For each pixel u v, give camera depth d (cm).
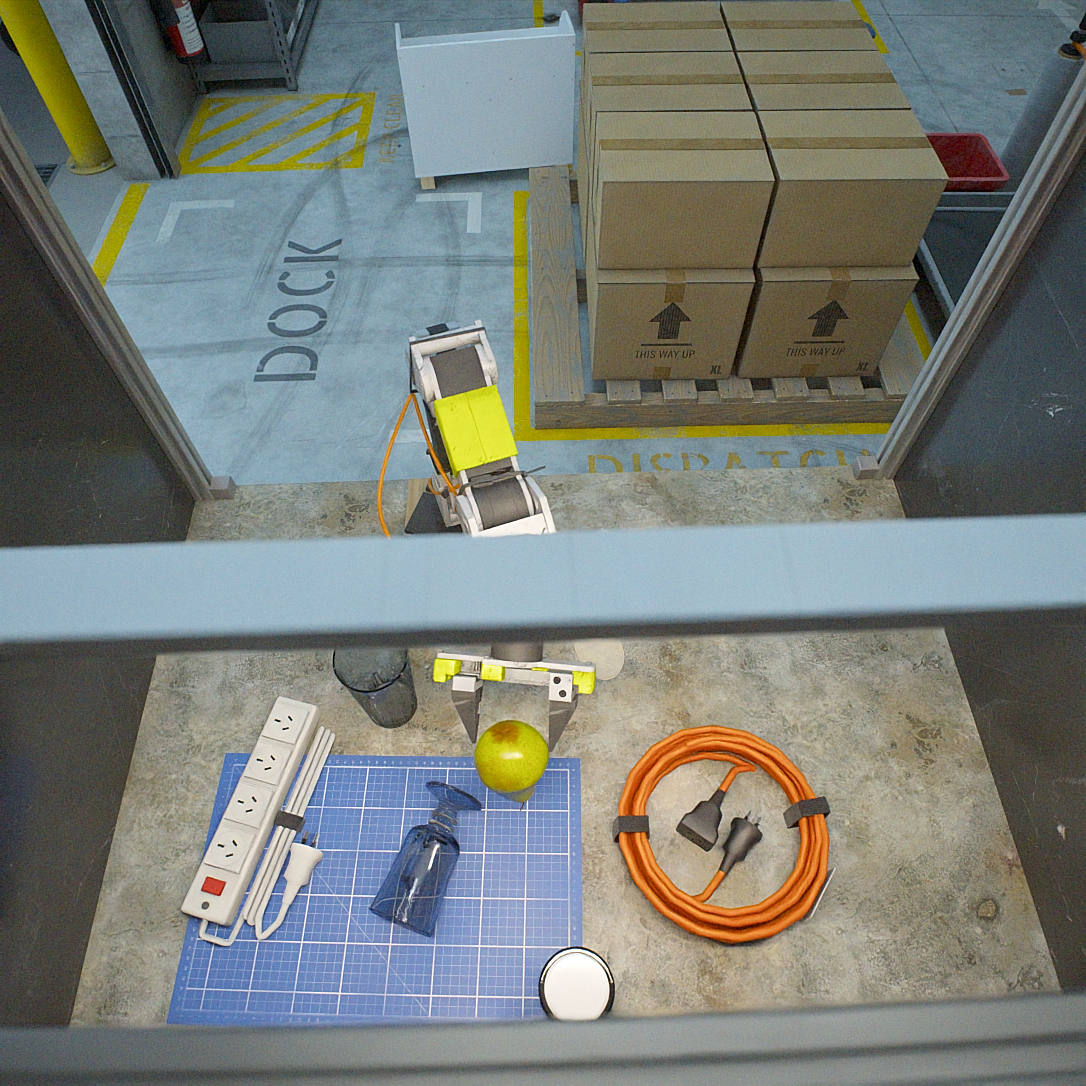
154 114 288.0
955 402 102.9
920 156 185.1
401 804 95.5
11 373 77.8
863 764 97.8
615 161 184.4
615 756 98.7
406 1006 83.7
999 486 93.6
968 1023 20.5
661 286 199.5
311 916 88.7
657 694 103.1
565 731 100.6
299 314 262.7
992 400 94.4
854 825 93.8
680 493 120.8
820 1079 20.4
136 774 97.9
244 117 331.2
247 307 265.0
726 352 218.5
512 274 272.6
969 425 99.7
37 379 82.1
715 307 205.2
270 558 26.8
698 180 180.1
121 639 25.4
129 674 99.3
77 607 25.8
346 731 100.8
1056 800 84.4
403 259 277.7
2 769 74.5
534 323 241.3
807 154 185.6
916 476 114.3
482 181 303.0
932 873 90.6
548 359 232.8
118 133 290.8
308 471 226.4
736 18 224.0
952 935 87.0
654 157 185.2
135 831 94.2
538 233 265.5
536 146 290.2
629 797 92.7
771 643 106.9
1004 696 93.8
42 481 82.5
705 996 84.2
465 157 290.0
